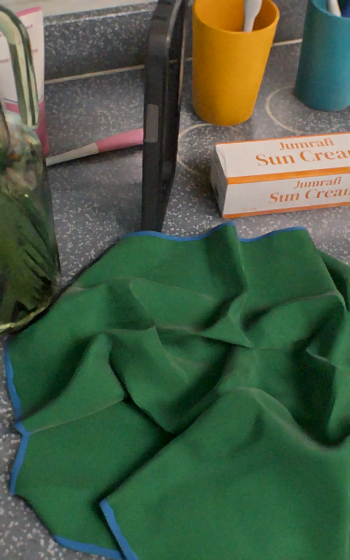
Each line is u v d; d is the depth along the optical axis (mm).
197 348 436
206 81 564
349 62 574
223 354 441
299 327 442
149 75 388
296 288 470
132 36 619
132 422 408
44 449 393
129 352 408
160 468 376
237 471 373
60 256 490
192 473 379
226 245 484
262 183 501
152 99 401
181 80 482
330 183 516
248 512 366
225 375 403
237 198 508
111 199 531
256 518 365
